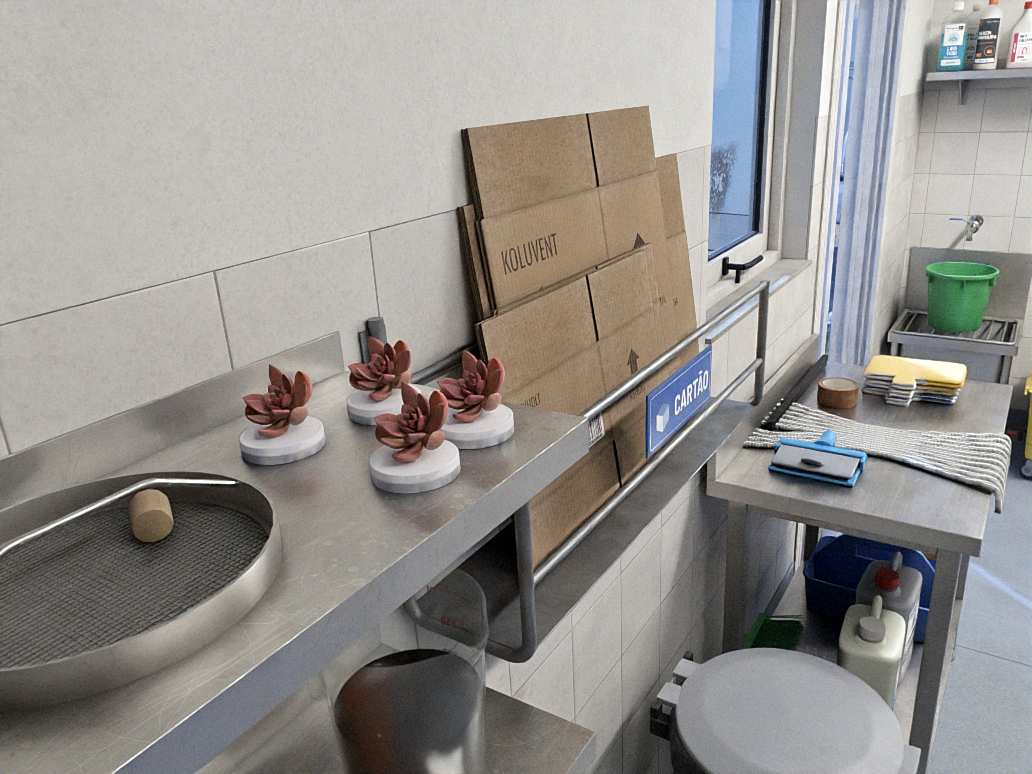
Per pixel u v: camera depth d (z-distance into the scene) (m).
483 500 0.531
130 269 0.585
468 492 0.535
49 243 0.534
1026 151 3.458
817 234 2.326
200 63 0.607
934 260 3.775
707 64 1.441
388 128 0.786
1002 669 2.355
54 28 0.517
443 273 0.894
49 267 0.537
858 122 3.115
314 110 0.705
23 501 0.506
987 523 3.094
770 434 1.897
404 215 0.824
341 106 0.731
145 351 0.605
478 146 0.888
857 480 1.683
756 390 1.416
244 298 0.673
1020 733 2.129
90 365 0.571
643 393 1.177
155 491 0.508
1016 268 3.608
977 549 1.466
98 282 0.566
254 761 0.743
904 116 3.271
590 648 1.392
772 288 1.997
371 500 0.531
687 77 1.375
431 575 0.494
